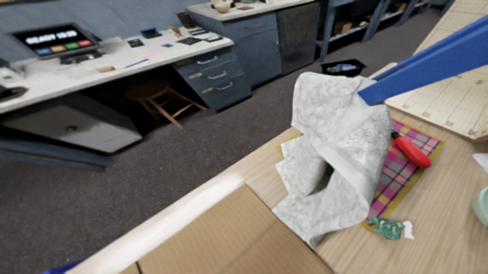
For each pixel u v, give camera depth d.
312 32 1.711
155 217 0.259
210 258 0.217
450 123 0.367
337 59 2.238
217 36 1.099
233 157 1.201
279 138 0.363
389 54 2.305
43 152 0.863
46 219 0.944
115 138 1.124
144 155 1.231
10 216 0.959
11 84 0.762
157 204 0.986
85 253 0.830
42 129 0.843
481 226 0.240
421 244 0.227
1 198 1.034
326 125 0.111
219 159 1.192
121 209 0.971
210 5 1.165
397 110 0.413
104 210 0.970
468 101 0.418
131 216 0.944
